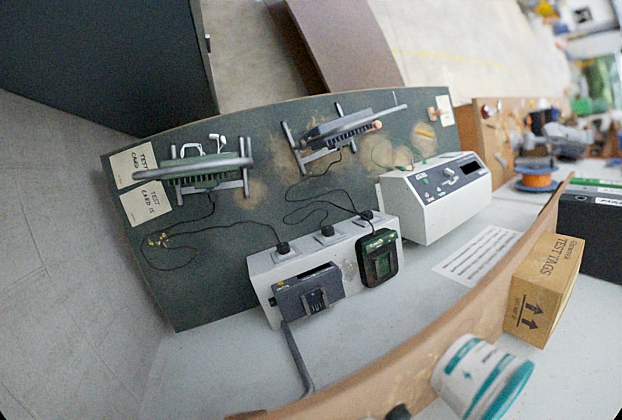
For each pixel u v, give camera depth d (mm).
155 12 282
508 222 744
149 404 367
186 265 626
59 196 369
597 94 8719
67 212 389
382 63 1244
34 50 179
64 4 150
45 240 294
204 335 612
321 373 415
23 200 249
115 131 744
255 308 718
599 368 146
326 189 761
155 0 253
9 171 217
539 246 320
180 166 315
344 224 757
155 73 494
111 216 605
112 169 517
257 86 1425
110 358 358
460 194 707
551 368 213
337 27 1113
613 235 252
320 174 747
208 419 324
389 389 216
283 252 615
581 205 329
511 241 624
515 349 292
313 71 1382
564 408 140
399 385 222
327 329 550
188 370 468
